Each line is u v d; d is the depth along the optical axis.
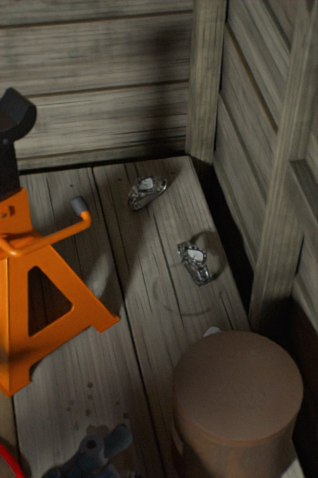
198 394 1.040
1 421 1.193
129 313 1.332
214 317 1.333
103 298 1.349
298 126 1.005
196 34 1.413
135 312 1.333
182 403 1.031
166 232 1.453
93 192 1.510
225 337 1.100
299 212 1.024
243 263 1.515
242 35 1.331
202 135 1.564
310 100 0.980
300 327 1.243
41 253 1.189
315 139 1.004
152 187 1.464
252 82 1.298
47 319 1.316
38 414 1.203
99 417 1.204
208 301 1.355
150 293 1.360
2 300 1.182
